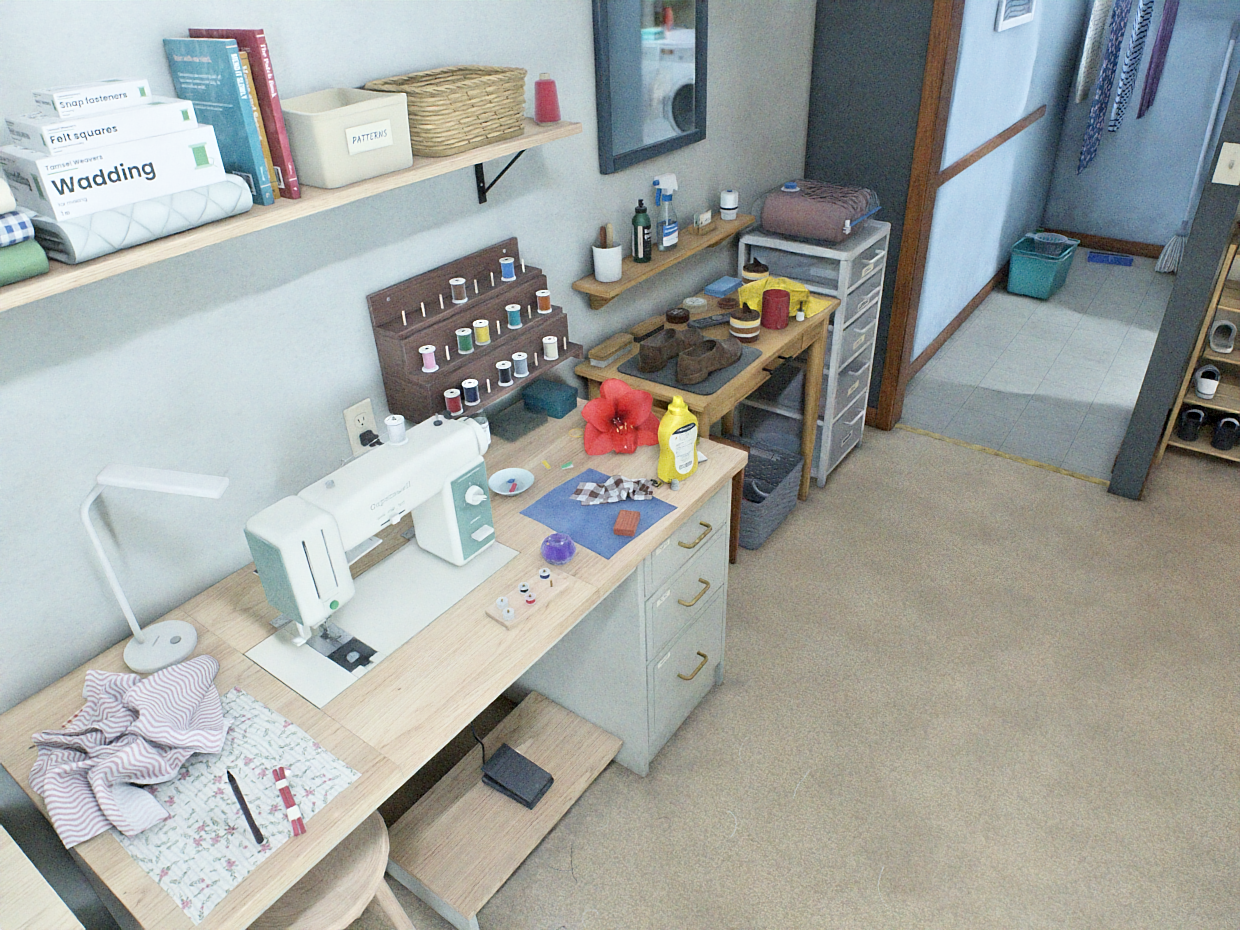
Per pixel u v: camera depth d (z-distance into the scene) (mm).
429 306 1797
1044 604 2543
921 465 3220
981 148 3655
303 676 1382
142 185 1098
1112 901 1757
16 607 1306
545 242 2084
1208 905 1737
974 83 3355
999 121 3835
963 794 1997
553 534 1621
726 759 2112
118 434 1362
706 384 2185
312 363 1632
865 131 2956
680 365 2166
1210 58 4488
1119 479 2977
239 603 1542
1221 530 2812
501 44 1780
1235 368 3152
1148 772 2023
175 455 1454
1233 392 3030
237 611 1523
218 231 1176
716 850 1901
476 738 2061
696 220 2527
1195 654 2343
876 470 3202
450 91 1453
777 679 2331
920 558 2750
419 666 1393
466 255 1874
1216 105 4495
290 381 1603
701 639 2098
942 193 3425
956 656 2377
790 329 2476
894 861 1860
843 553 2787
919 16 2684
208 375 1462
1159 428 2819
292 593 1302
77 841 1120
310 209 1284
